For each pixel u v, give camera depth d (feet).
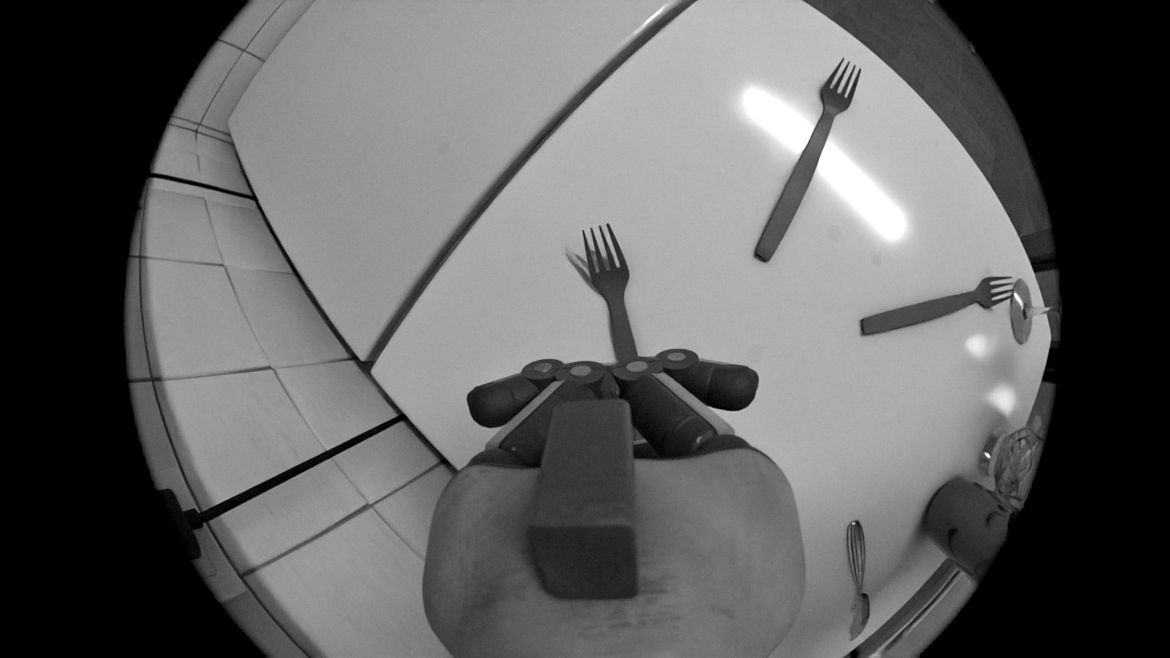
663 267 0.979
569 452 0.206
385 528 0.839
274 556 0.507
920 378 0.857
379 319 1.110
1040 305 0.717
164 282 0.635
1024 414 0.735
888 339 0.878
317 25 1.238
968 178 0.807
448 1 1.098
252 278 1.110
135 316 0.424
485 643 0.177
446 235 1.077
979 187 0.796
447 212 1.073
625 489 0.177
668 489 0.252
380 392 1.307
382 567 0.725
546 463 0.200
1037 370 0.718
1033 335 0.733
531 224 1.033
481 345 1.054
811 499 0.909
